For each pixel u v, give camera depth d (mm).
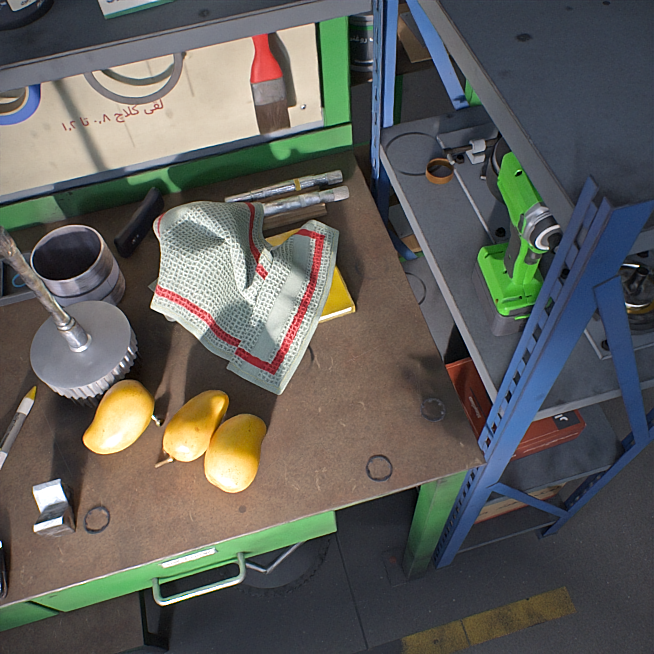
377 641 1515
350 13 675
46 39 640
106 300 974
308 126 1102
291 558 1607
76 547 804
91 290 938
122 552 797
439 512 1043
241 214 987
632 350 690
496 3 659
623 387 788
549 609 1528
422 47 1295
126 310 995
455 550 1442
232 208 971
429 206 979
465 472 884
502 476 1152
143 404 845
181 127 991
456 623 1524
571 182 521
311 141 1111
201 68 916
